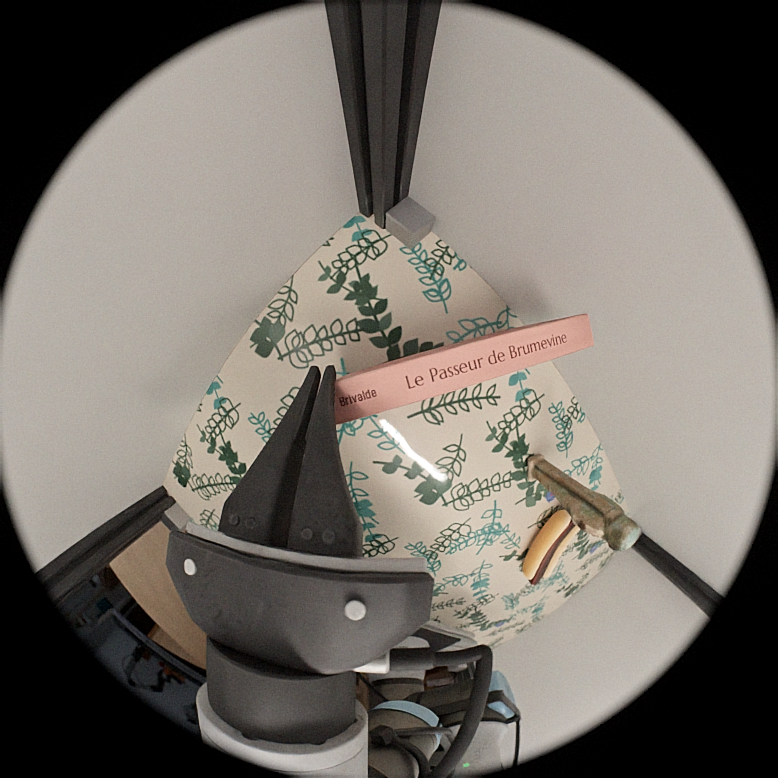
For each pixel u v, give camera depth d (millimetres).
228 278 160
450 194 162
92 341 70
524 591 317
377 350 256
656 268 65
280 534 75
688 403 87
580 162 58
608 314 128
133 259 70
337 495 78
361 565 67
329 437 96
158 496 255
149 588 392
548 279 161
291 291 246
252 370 257
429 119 95
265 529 68
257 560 56
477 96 59
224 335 216
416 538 289
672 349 85
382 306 250
